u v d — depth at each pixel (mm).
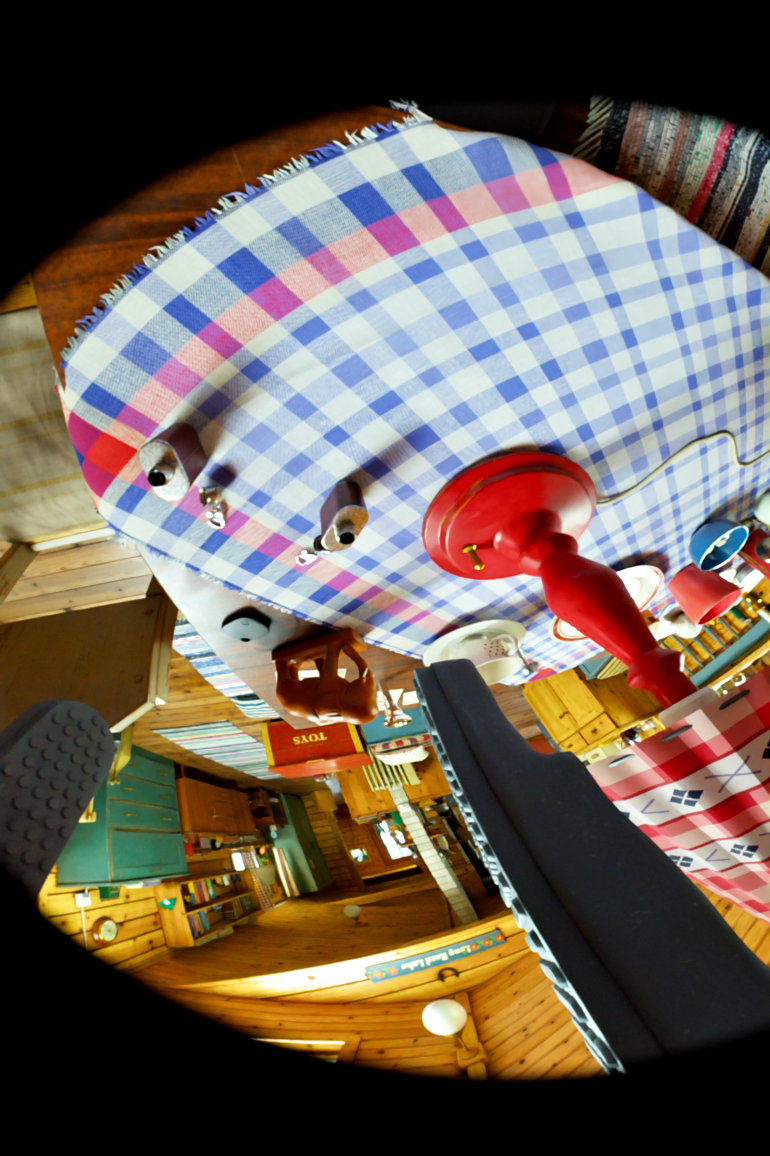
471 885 2987
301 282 100
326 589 291
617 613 210
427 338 158
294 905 2106
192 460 136
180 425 128
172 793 1526
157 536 175
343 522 198
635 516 384
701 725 101
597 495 332
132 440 121
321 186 57
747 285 164
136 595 811
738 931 557
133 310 69
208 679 1280
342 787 2345
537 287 146
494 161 64
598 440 275
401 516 265
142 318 75
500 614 439
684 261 142
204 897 1177
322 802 3900
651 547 455
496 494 255
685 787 98
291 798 3697
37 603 587
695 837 95
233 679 1359
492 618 439
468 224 98
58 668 186
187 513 177
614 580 225
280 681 297
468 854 2727
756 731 98
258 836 2789
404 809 2232
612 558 437
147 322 78
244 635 278
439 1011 451
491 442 241
